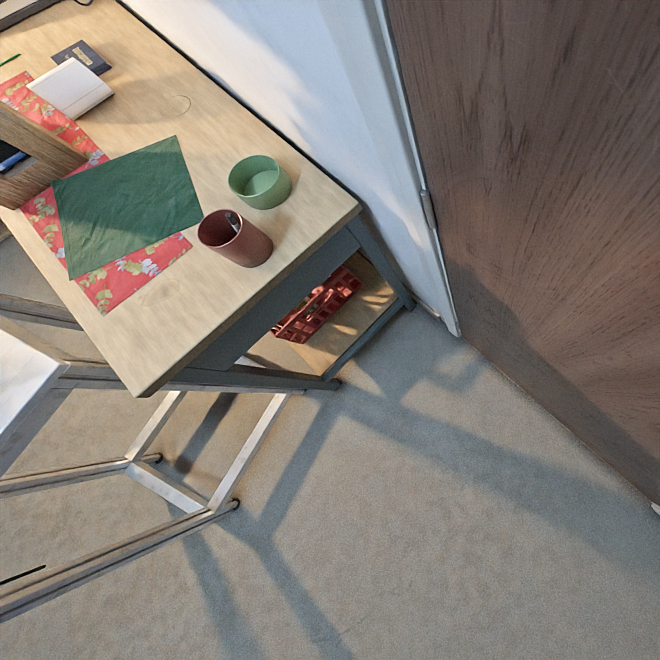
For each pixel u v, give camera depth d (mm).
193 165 731
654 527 1198
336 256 789
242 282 634
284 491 1250
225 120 775
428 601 1132
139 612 1130
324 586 1149
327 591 1144
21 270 1578
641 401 470
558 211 266
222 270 643
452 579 1152
